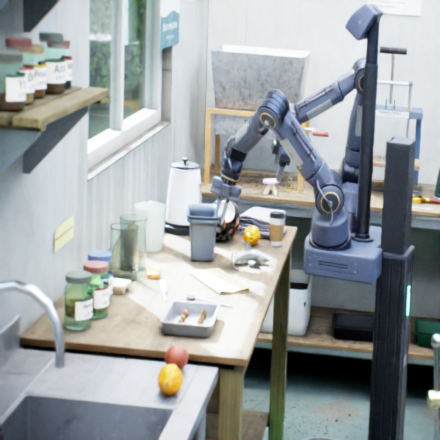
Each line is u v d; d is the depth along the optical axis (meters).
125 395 2.845
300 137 3.759
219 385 3.143
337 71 5.994
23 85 2.611
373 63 3.964
